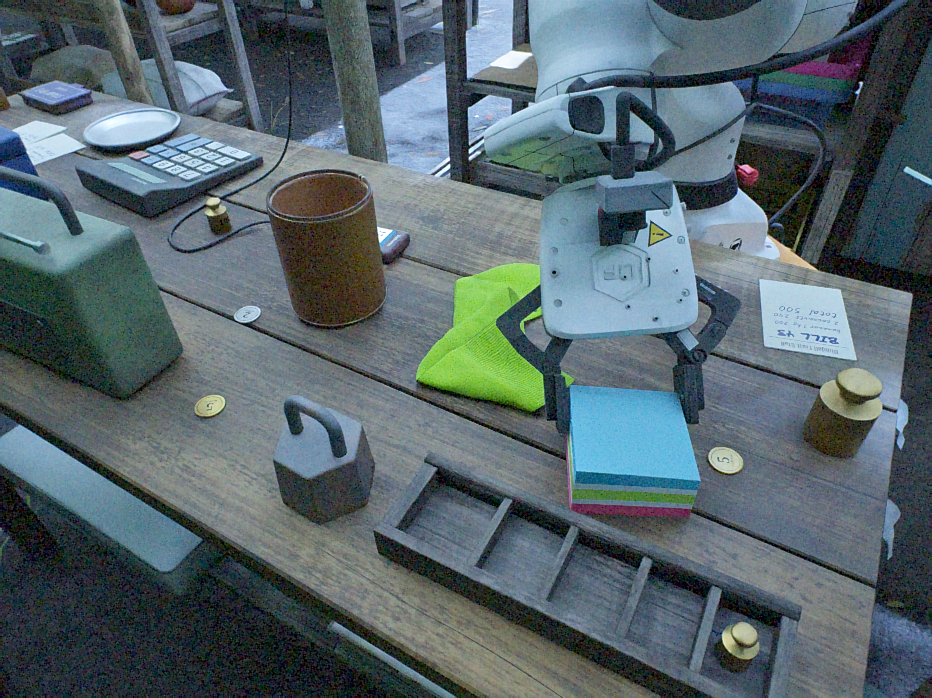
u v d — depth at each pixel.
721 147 0.735
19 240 0.432
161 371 0.534
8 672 1.119
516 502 0.400
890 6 0.371
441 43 3.808
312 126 2.915
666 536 0.404
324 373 0.526
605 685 0.338
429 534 0.401
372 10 3.603
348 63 0.791
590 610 0.361
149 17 2.219
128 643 1.151
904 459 1.408
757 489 0.428
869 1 2.747
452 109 2.004
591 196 0.420
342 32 0.767
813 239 1.631
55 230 0.460
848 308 0.570
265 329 0.573
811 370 0.512
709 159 0.742
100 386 0.502
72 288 0.435
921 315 1.779
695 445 0.458
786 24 0.393
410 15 3.546
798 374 0.510
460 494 0.423
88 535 1.040
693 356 0.430
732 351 0.532
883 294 0.584
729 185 0.778
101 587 1.235
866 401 0.429
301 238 0.509
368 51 0.794
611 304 0.417
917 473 1.379
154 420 0.492
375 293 0.572
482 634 0.361
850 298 0.581
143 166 0.793
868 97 1.426
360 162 0.825
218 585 1.231
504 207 0.726
